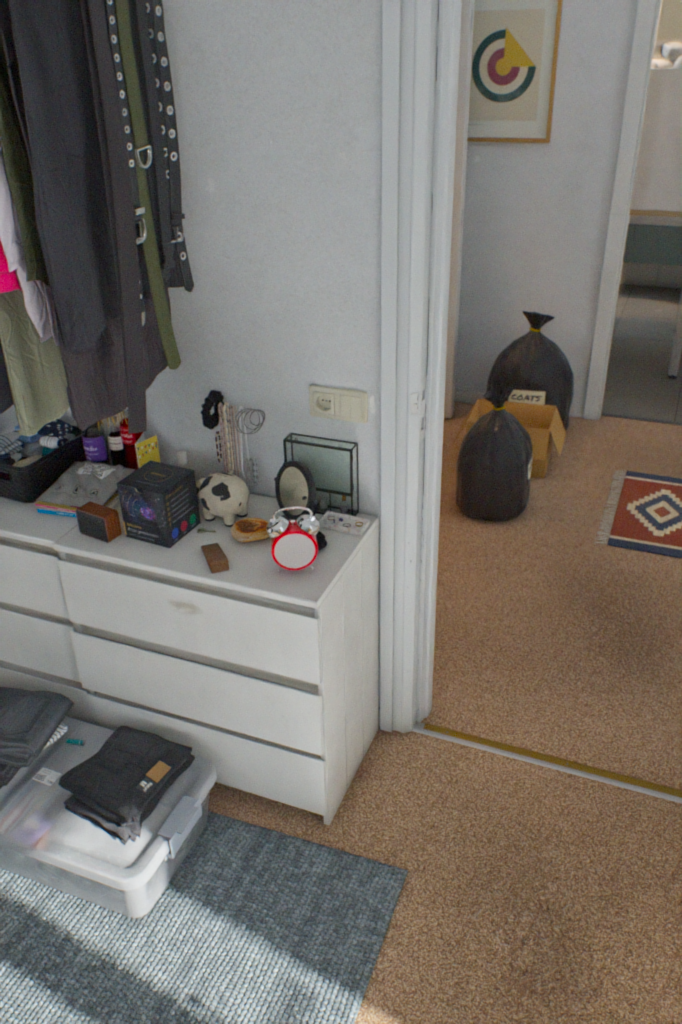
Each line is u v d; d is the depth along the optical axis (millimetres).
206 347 2184
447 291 1982
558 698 2655
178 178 1793
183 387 2270
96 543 2120
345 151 1821
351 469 2115
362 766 2434
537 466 3873
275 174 1902
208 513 2183
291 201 1917
